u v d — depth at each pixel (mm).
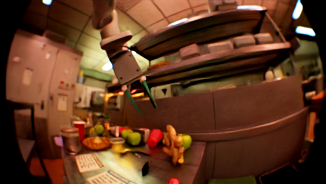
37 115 512
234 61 573
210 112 460
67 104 1179
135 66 261
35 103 513
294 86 176
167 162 268
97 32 1780
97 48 2401
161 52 1165
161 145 439
